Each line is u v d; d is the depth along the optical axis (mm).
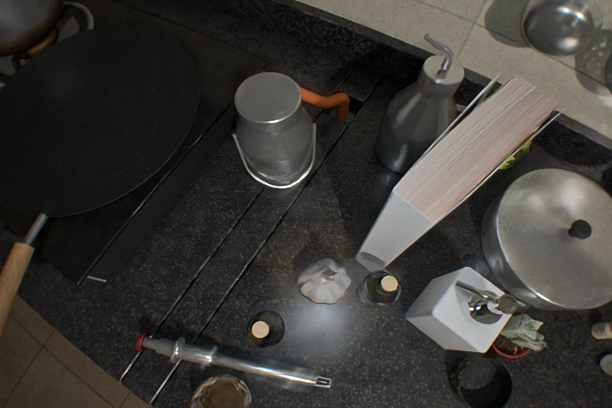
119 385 1142
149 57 406
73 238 370
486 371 385
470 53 439
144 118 373
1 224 459
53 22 434
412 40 472
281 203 466
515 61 412
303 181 477
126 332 406
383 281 327
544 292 366
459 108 391
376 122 511
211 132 442
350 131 506
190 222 457
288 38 576
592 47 338
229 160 491
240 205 465
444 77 331
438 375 385
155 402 377
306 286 387
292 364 392
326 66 551
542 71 402
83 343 401
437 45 302
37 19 408
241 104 343
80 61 409
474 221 453
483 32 402
